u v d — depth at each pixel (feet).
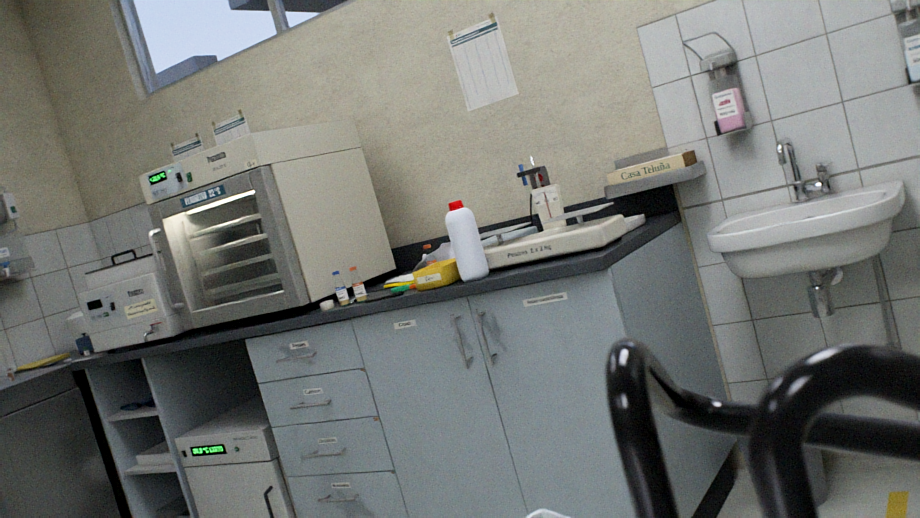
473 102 10.181
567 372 7.786
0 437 3.694
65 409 11.459
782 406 1.502
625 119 9.271
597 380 7.645
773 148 8.531
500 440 8.337
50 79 14.195
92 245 14.441
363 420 9.216
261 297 9.567
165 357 11.338
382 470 9.231
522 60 9.745
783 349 8.912
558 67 9.539
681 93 8.882
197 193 9.731
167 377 11.307
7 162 13.499
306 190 9.675
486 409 8.343
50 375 11.447
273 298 9.472
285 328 9.414
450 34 10.150
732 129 8.460
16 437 10.856
